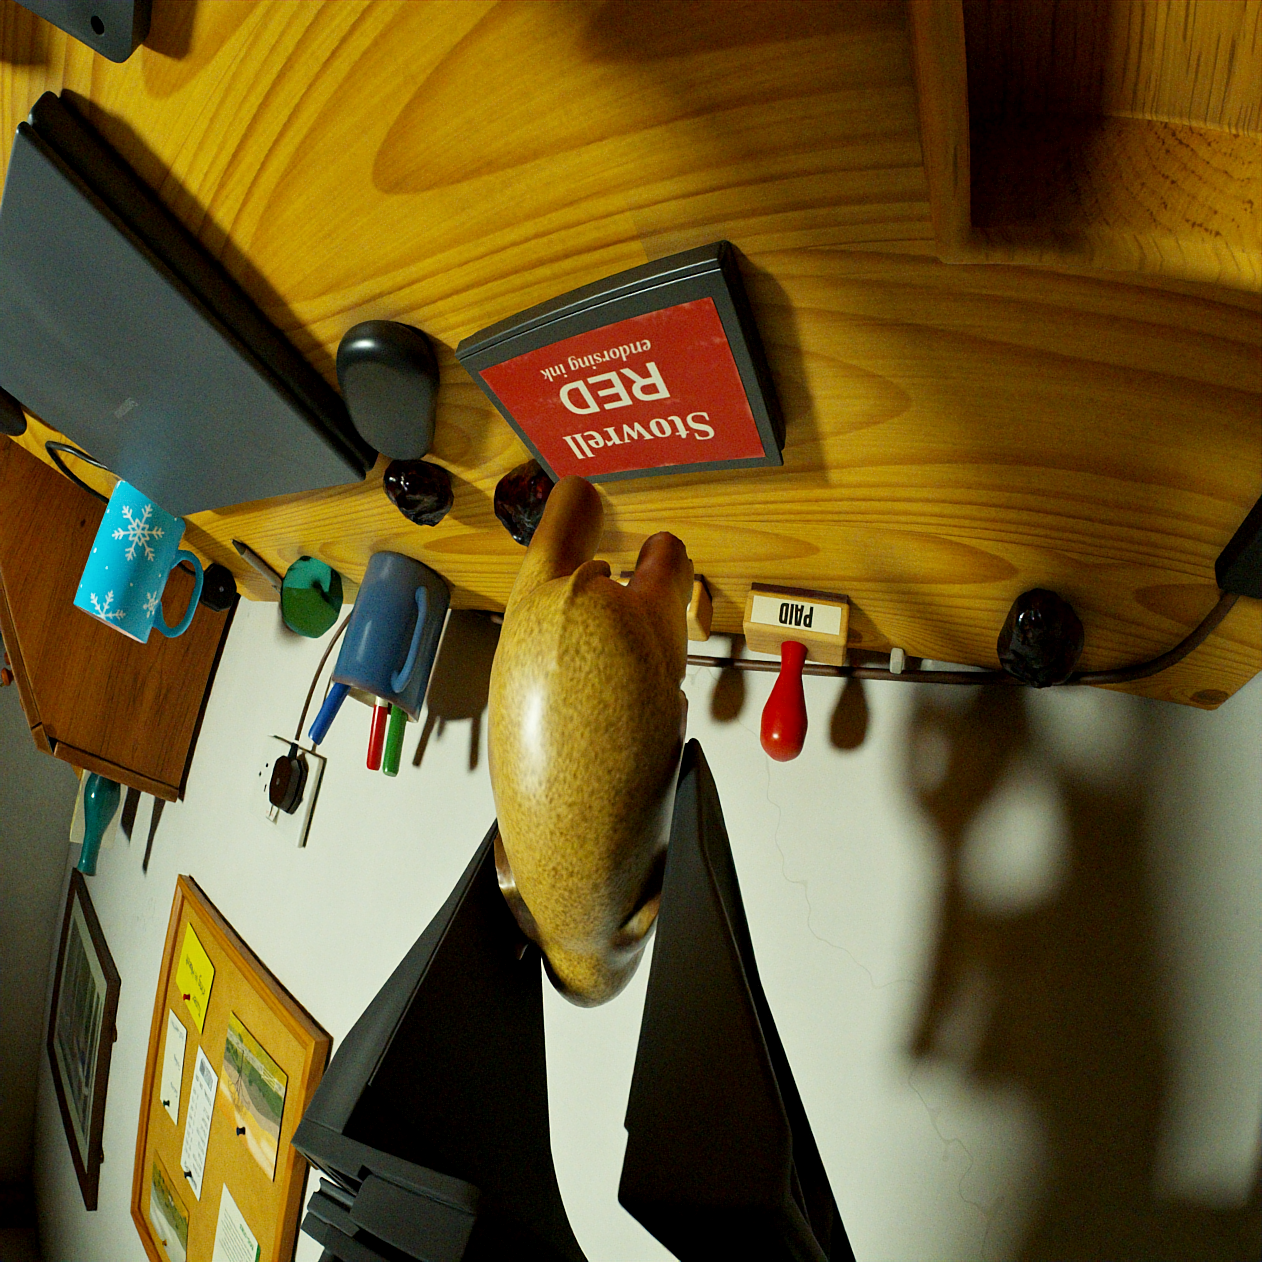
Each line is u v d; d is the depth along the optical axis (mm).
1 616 501
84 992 881
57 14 72
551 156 127
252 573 619
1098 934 213
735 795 349
